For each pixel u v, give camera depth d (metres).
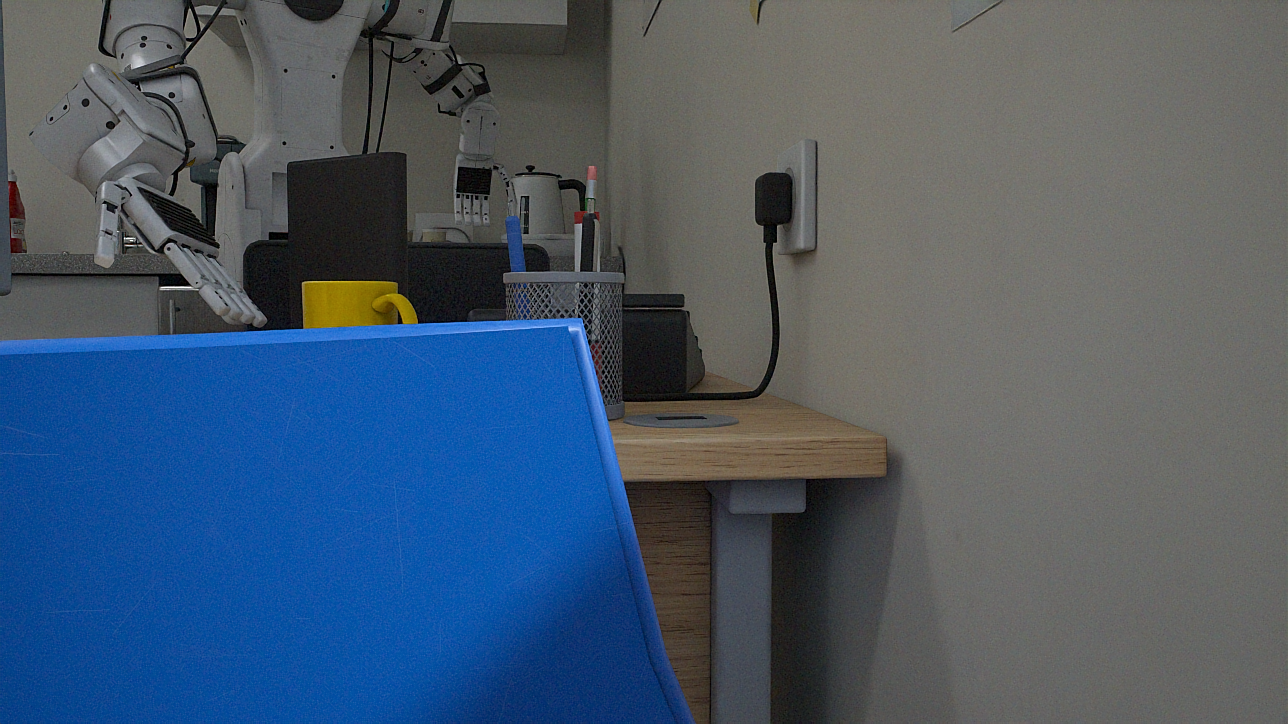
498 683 0.214
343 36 1.686
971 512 0.547
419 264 1.550
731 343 1.171
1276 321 0.325
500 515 0.208
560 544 0.213
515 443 0.207
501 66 2.889
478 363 0.202
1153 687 0.390
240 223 1.632
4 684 0.193
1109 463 0.418
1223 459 0.350
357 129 2.856
